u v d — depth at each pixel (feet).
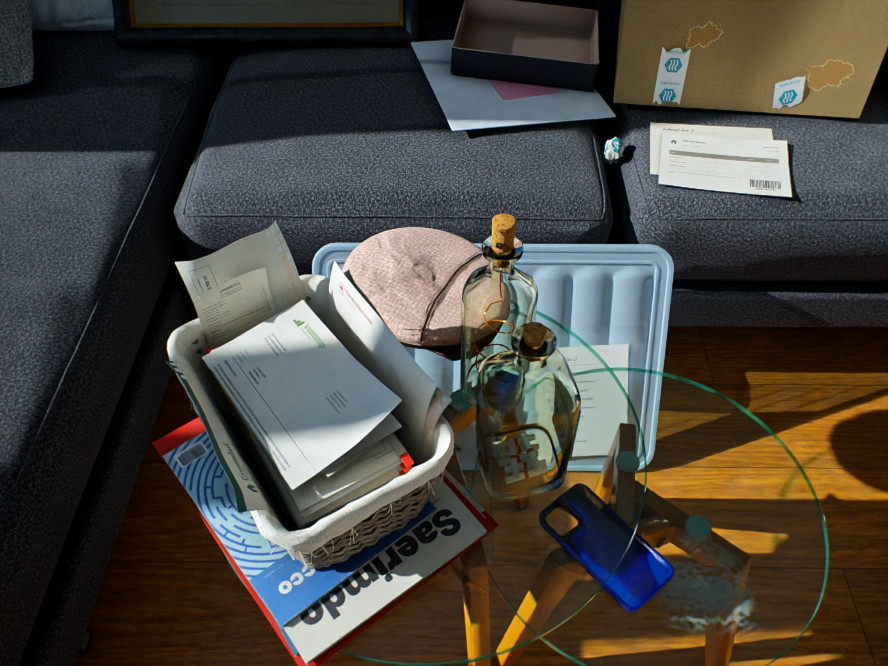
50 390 3.225
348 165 4.160
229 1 5.005
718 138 4.329
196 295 2.537
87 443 3.362
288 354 2.483
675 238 4.038
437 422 2.313
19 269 3.662
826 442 4.612
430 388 2.273
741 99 4.409
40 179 4.081
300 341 2.509
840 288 4.370
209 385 2.681
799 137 4.320
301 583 2.395
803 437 4.637
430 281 3.173
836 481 4.433
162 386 4.182
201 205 4.037
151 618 3.908
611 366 4.203
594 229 4.041
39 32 5.221
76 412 3.277
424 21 5.298
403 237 3.301
